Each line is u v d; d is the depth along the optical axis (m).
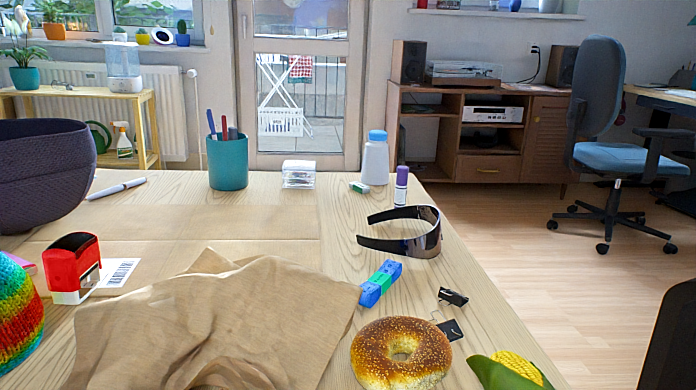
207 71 3.085
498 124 2.957
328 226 0.792
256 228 0.765
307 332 0.435
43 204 0.695
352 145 3.482
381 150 0.984
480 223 2.755
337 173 1.070
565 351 1.695
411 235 0.772
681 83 3.250
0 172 0.637
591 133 2.358
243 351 0.439
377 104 3.261
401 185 0.838
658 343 1.393
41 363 0.464
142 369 0.401
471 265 0.684
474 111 2.929
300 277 0.461
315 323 0.438
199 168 3.281
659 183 3.499
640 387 1.459
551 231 2.690
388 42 3.130
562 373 1.587
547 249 2.468
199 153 3.203
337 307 0.446
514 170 3.025
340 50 3.248
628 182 3.492
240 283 0.457
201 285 0.455
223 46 3.043
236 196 0.907
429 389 0.449
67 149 0.698
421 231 0.789
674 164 2.340
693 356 1.464
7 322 0.444
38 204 0.688
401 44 2.867
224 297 0.452
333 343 0.436
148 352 0.407
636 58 3.327
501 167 3.009
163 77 2.957
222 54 3.059
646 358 1.430
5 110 2.828
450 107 3.070
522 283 2.128
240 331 0.447
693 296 1.295
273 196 0.915
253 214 0.819
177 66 2.967
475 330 0.539
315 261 0.668
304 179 0.968
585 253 2.444
